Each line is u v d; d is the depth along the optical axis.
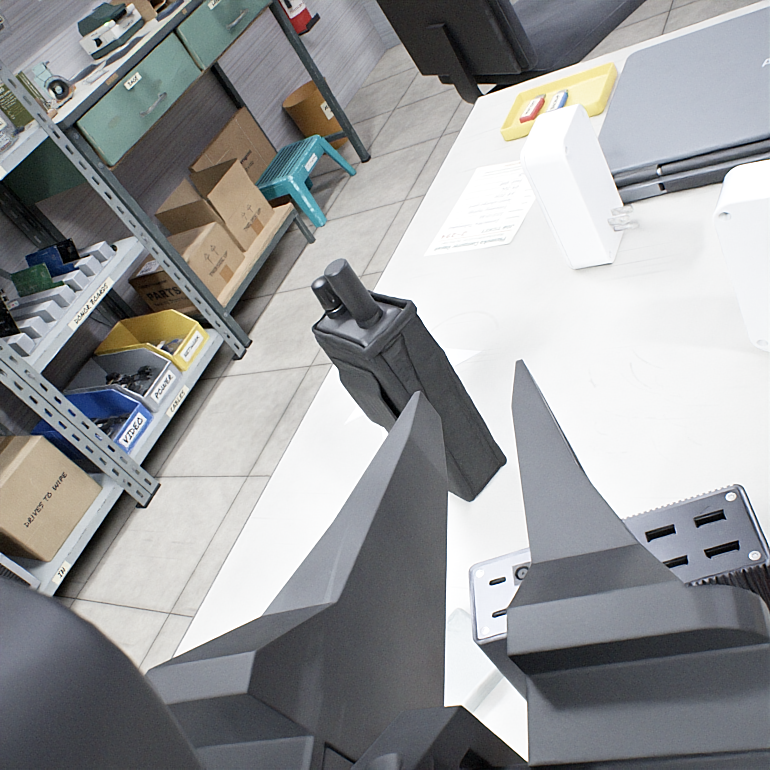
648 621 0.087
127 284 2.729
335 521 0.150
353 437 0.656
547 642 0.091
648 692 0.088
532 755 0.090
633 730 0.086
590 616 0.091
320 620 0.127
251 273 2.600
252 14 2.648
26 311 2.131
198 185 2.843
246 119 3.121
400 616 0.147
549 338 0.616
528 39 1.689
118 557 2.099
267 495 0.661
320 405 0.714
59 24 2.587
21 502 1.967
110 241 2.686
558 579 0.104
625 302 0.600
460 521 0.531
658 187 0.661
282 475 0.670
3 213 2.390
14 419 2.374
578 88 0.888
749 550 0.317
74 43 2.627
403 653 0.146
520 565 0.368
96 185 2.140
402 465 0.156
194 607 1.800
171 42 2.361
